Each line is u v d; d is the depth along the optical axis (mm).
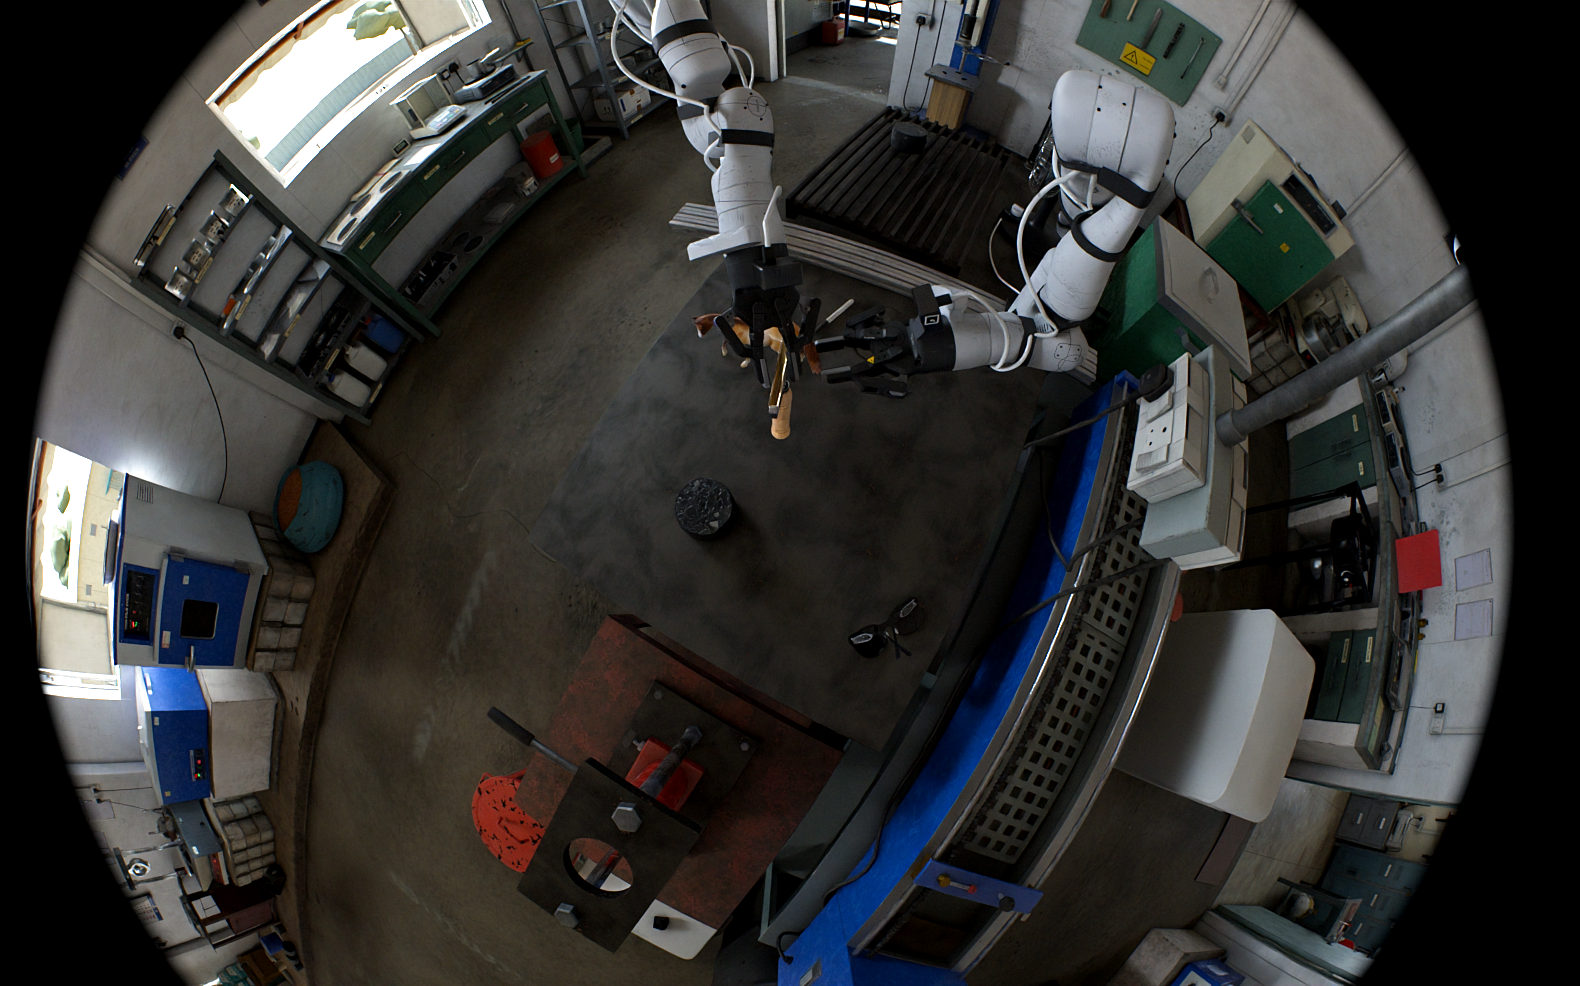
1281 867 877
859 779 1158
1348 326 688
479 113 1143
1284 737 485
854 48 2455
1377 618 565
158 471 602
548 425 1670
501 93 1176
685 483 751
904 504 729
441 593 1545
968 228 861
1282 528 1416
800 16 2053
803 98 2170
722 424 771
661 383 794
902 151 853
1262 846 991
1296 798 1013
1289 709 499
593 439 777
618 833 433
